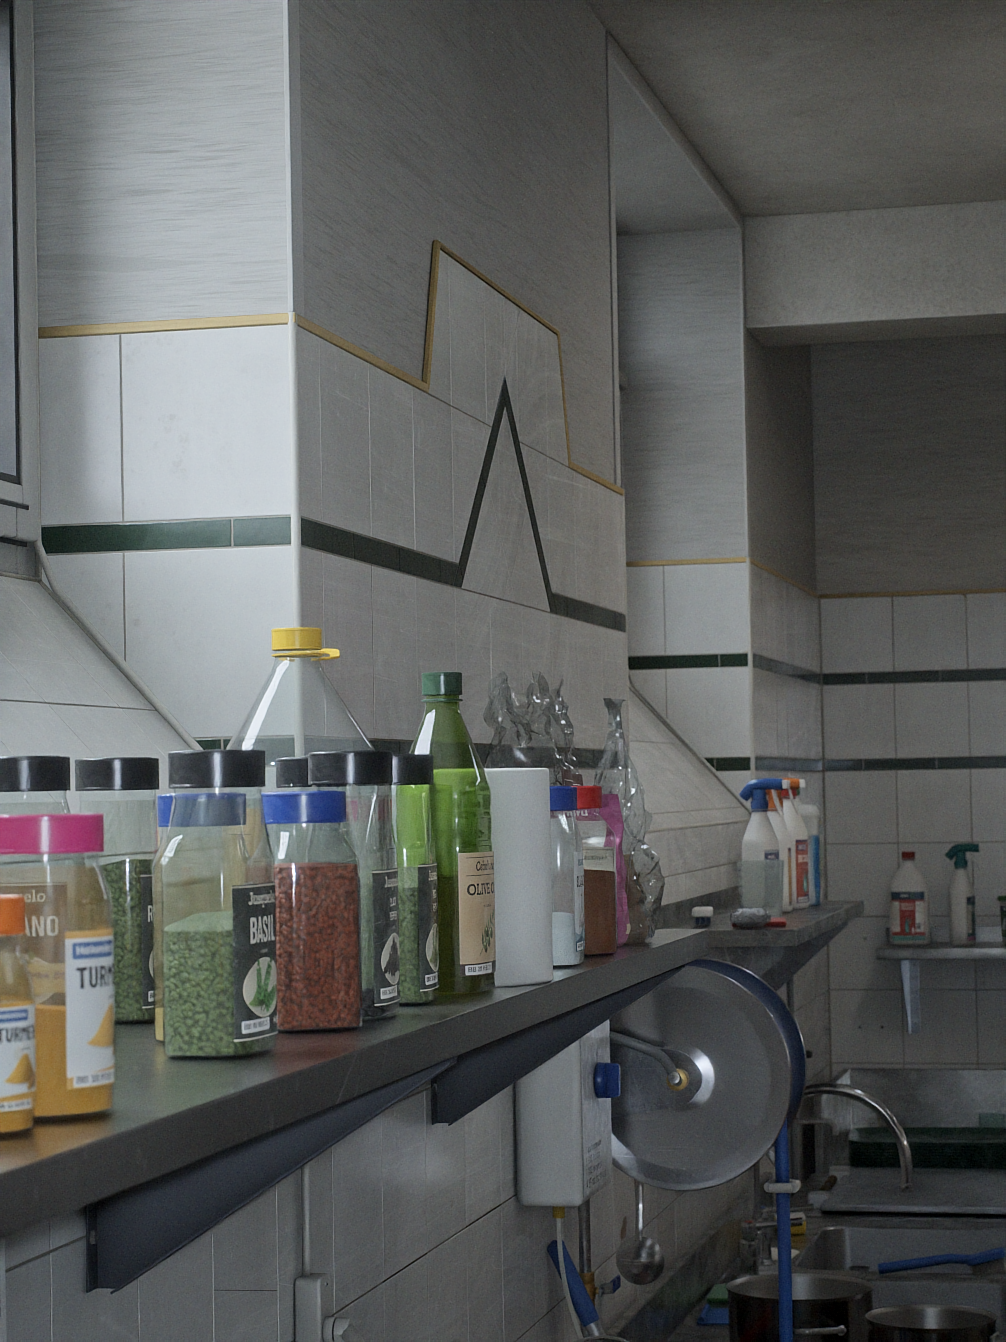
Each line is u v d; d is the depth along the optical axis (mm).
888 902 7645
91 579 3059
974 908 7431
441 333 3646
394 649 3376
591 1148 3956
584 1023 3454
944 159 5947
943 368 7668
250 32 3046
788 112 5502
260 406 3021
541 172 4320
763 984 4316
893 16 4829
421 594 3509
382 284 3398
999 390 7631
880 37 4963
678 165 5771
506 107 4093
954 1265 6002
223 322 3033
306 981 2111
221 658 3022
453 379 3701
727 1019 4150
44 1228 2278
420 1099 3437
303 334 3046
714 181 6046
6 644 2784
